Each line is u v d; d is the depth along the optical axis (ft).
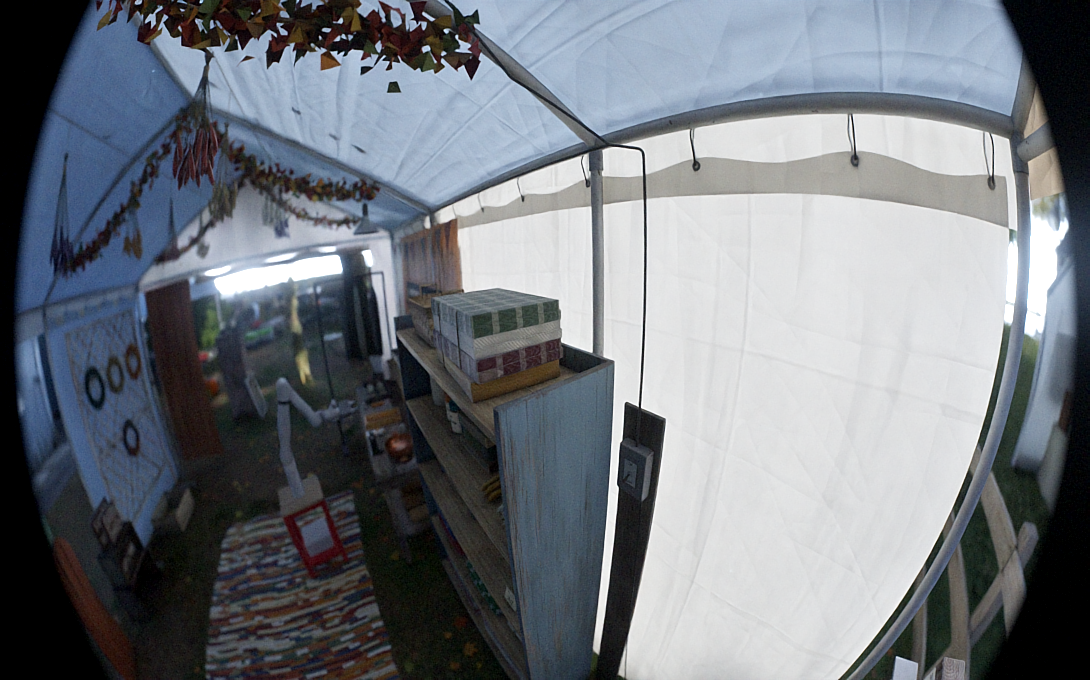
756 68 1.347
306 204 9.325
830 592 1.366
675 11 1.260
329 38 1.172
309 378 16.664
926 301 0.897
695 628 2.514
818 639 1.349
